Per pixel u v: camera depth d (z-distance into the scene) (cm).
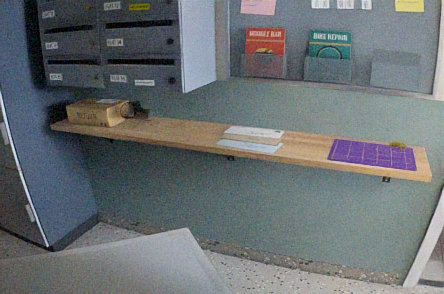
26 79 151.5
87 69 137.0
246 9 129.3
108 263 83.8
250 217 173.8
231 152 128.2
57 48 138.3
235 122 154.3
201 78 135.8
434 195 133.2
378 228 149.7
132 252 88.5
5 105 143.2
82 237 204.5
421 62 113.6
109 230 212.8
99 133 149.3
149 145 178.1
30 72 152.8
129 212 206.9
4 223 190.5
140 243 92.4
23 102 152.6
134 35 122.3
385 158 117.0
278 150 126.3
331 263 167.6
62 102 176.2
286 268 178.6
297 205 160.6
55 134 175.5
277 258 178.0
